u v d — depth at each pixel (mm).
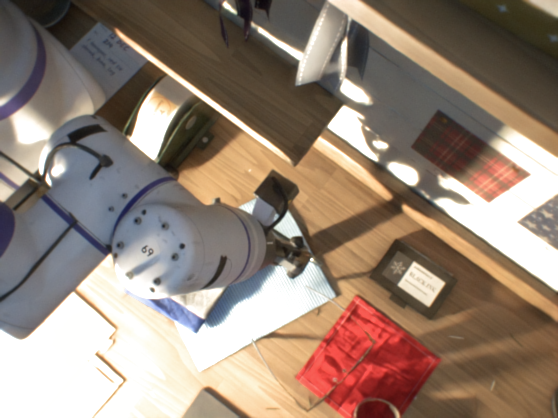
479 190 942
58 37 1306
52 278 857
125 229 814
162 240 795
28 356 1196
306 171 1256
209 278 840
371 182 1215
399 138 972
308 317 1208
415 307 1194
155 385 1188
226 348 1196
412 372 1189
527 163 797
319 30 624
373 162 1197
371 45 801
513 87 311
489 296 1213
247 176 1255
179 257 787
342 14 608
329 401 1181
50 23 1291
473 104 764
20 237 824
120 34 1006
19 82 913
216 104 980
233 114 976
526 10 297
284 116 987
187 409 1178
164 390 1187
